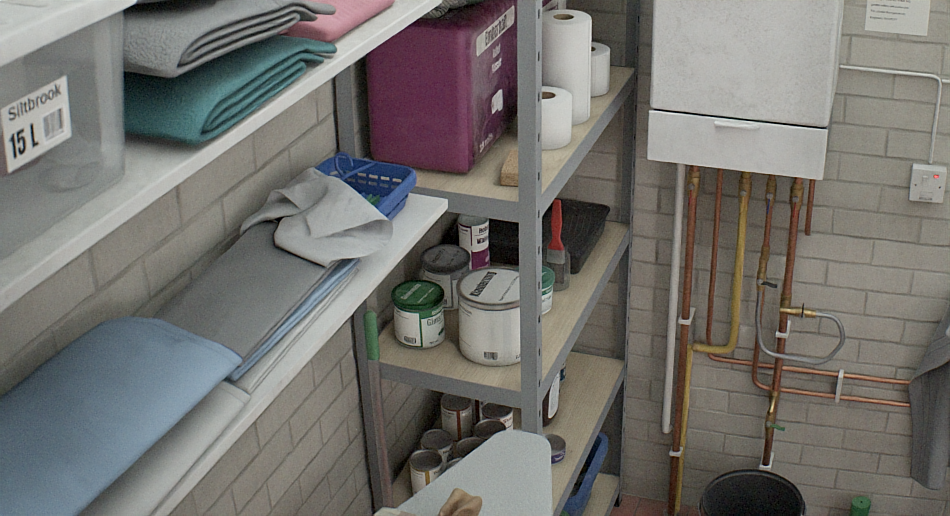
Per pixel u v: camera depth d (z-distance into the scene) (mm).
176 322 1445
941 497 2888
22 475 1022
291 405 2012
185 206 1645
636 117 2796
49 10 989
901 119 2632
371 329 2072
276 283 1565
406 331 2296
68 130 1037
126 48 1206
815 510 3017
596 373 2946
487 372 2230
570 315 2452
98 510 1081
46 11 986
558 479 2511
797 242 2799
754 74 2395
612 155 2882
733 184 2806
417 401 2636
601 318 3031
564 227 2771
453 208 2084
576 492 2969
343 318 1612
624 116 2806
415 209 1946
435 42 2070
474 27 2095
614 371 2955
